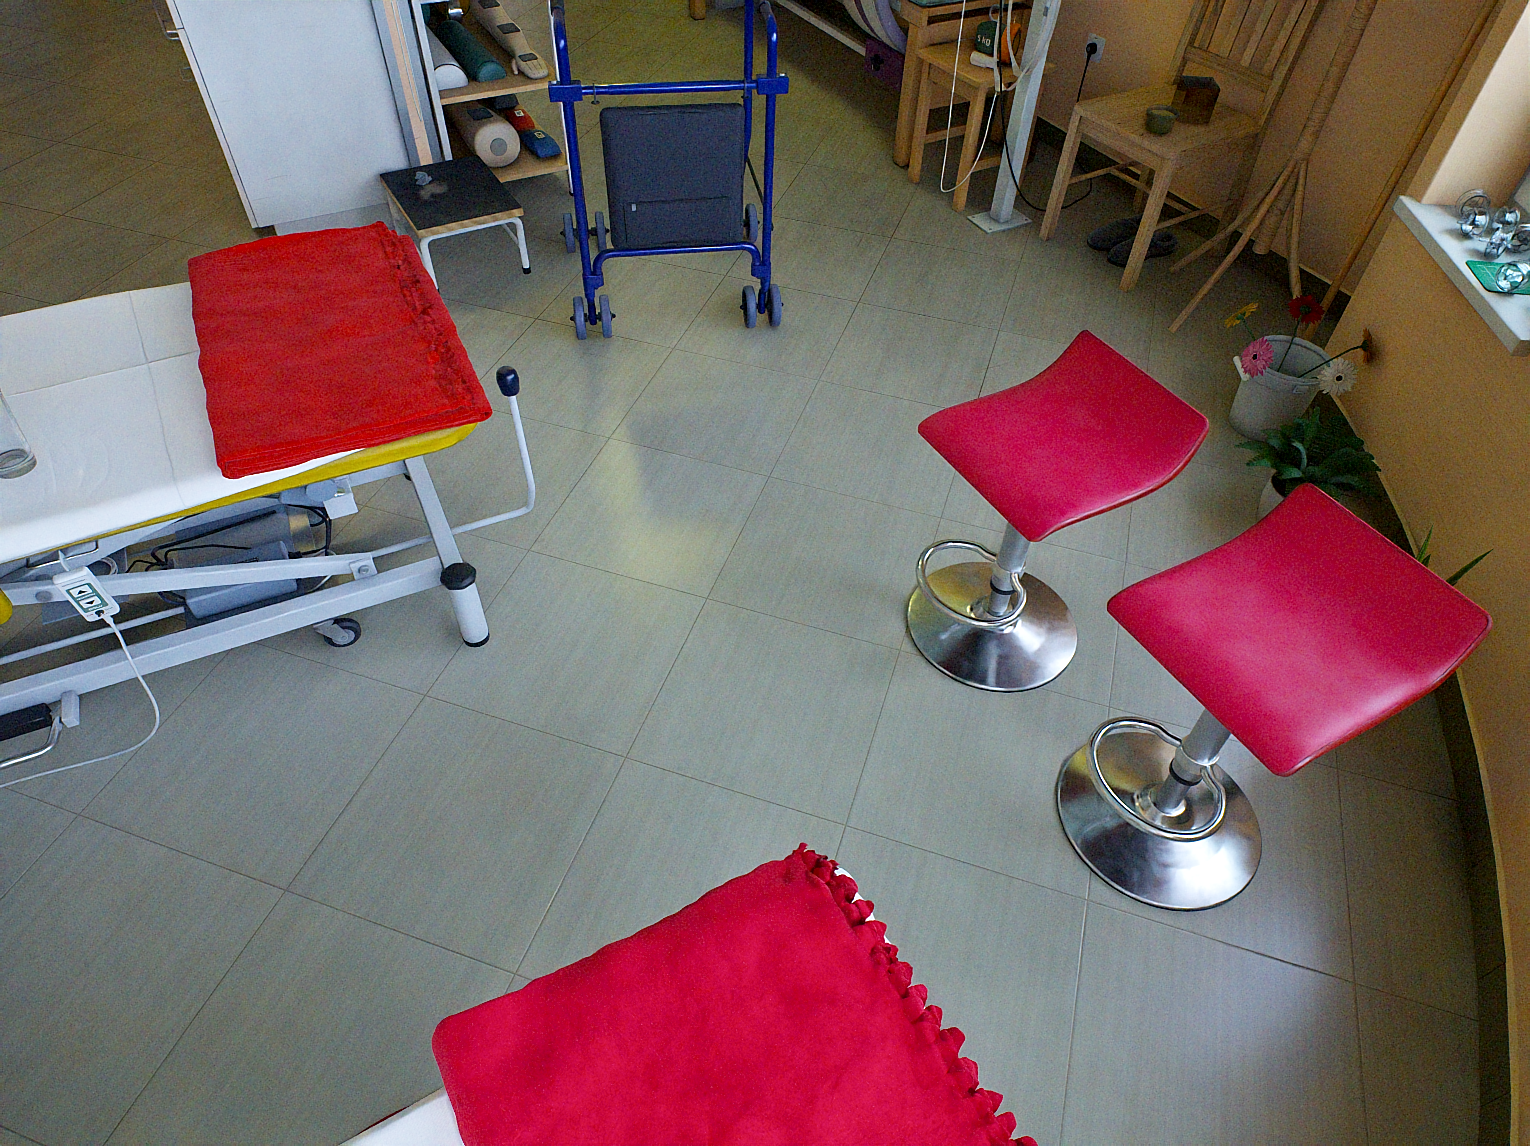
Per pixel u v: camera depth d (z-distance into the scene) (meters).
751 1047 0.927
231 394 1.657
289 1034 1.559
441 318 1.873
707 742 1.960
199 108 3.978
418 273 1.990
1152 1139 1.493
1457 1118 1.525
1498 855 1.743
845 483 2.511
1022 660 2.099
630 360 2.856
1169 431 1.763
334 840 1.791
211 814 1.819
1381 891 1.783
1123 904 1.751
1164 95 3.174
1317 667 1.426
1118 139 3.028
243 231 3.305
